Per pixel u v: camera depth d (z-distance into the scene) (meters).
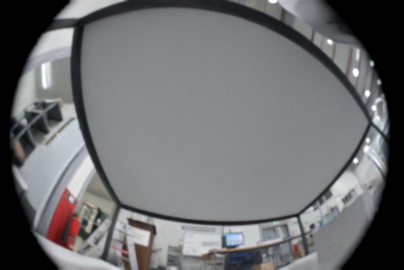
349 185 8.263
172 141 0.506
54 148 0.885
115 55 0.308
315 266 0.196
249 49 0.304
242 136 0.482
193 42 0.303
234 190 0.686
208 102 0.413
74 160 0.918
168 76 0.365
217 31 0.279
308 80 0.327
